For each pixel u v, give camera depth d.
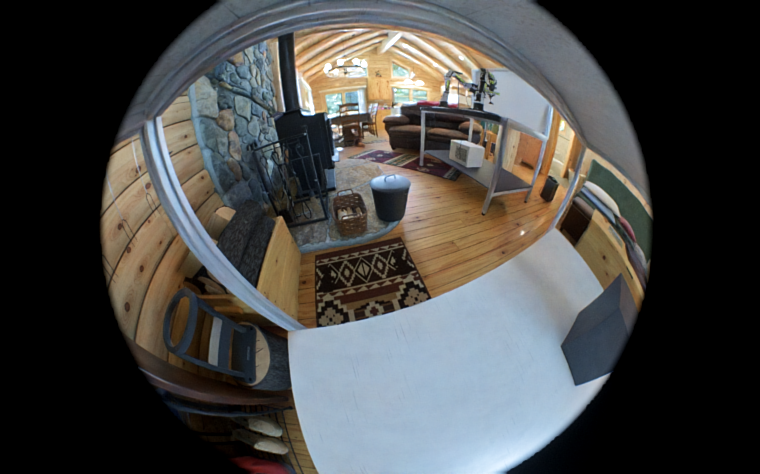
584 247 0.424
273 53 1.019
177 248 0.325
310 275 0.837
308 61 2.515
